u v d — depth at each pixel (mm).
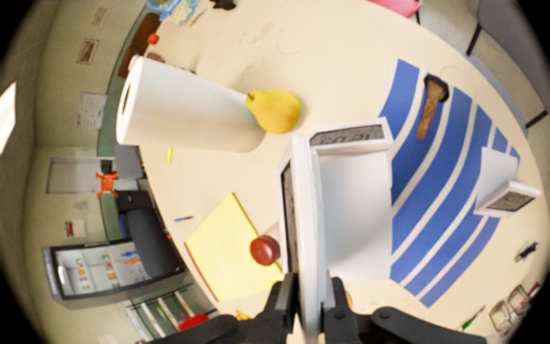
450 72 147
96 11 786
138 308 1223
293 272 96
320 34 261
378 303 201
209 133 225
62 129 1500
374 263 117
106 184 1392
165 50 654
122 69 1829
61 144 1599
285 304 66
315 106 271
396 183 206
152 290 1470
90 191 1933
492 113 105
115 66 1828
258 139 311
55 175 1351
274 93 227
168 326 1291
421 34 163
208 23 457
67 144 1743
